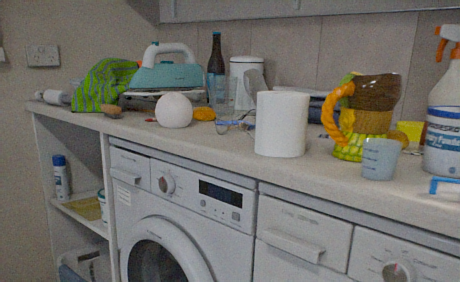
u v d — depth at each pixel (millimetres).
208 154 872
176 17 1796
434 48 1084
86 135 1787
